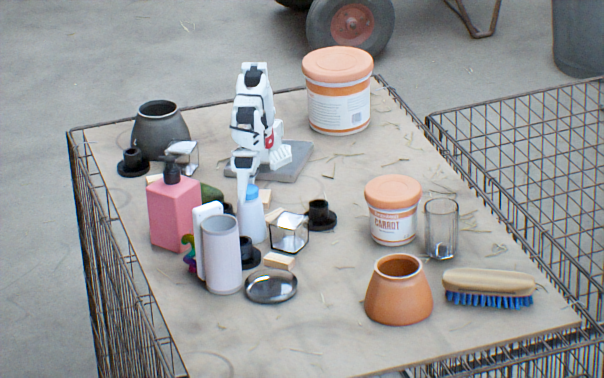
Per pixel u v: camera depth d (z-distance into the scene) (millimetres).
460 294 2800
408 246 2987
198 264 2910
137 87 5567
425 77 5497
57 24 6137
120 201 3214
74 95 5540
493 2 6073
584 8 5266
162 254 3016
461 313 2769
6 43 6000
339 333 2739
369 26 5563
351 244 3007
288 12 6099
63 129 5302
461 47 5708
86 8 6267
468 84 5426
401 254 2797
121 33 6015
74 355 4095
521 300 2771
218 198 3132
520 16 5935
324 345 2709
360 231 3049
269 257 2955
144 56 5806
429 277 2883
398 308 2736
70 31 6065
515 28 5835
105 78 5652
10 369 4051
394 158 3309
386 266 2811
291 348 2707
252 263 2946
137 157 3304
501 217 3088
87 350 4113
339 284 2882
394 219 2960
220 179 3273
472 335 2705
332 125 3407
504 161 4909
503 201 4685
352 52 3449
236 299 2858
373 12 5533
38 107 5470
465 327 2729
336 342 2715
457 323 2742
